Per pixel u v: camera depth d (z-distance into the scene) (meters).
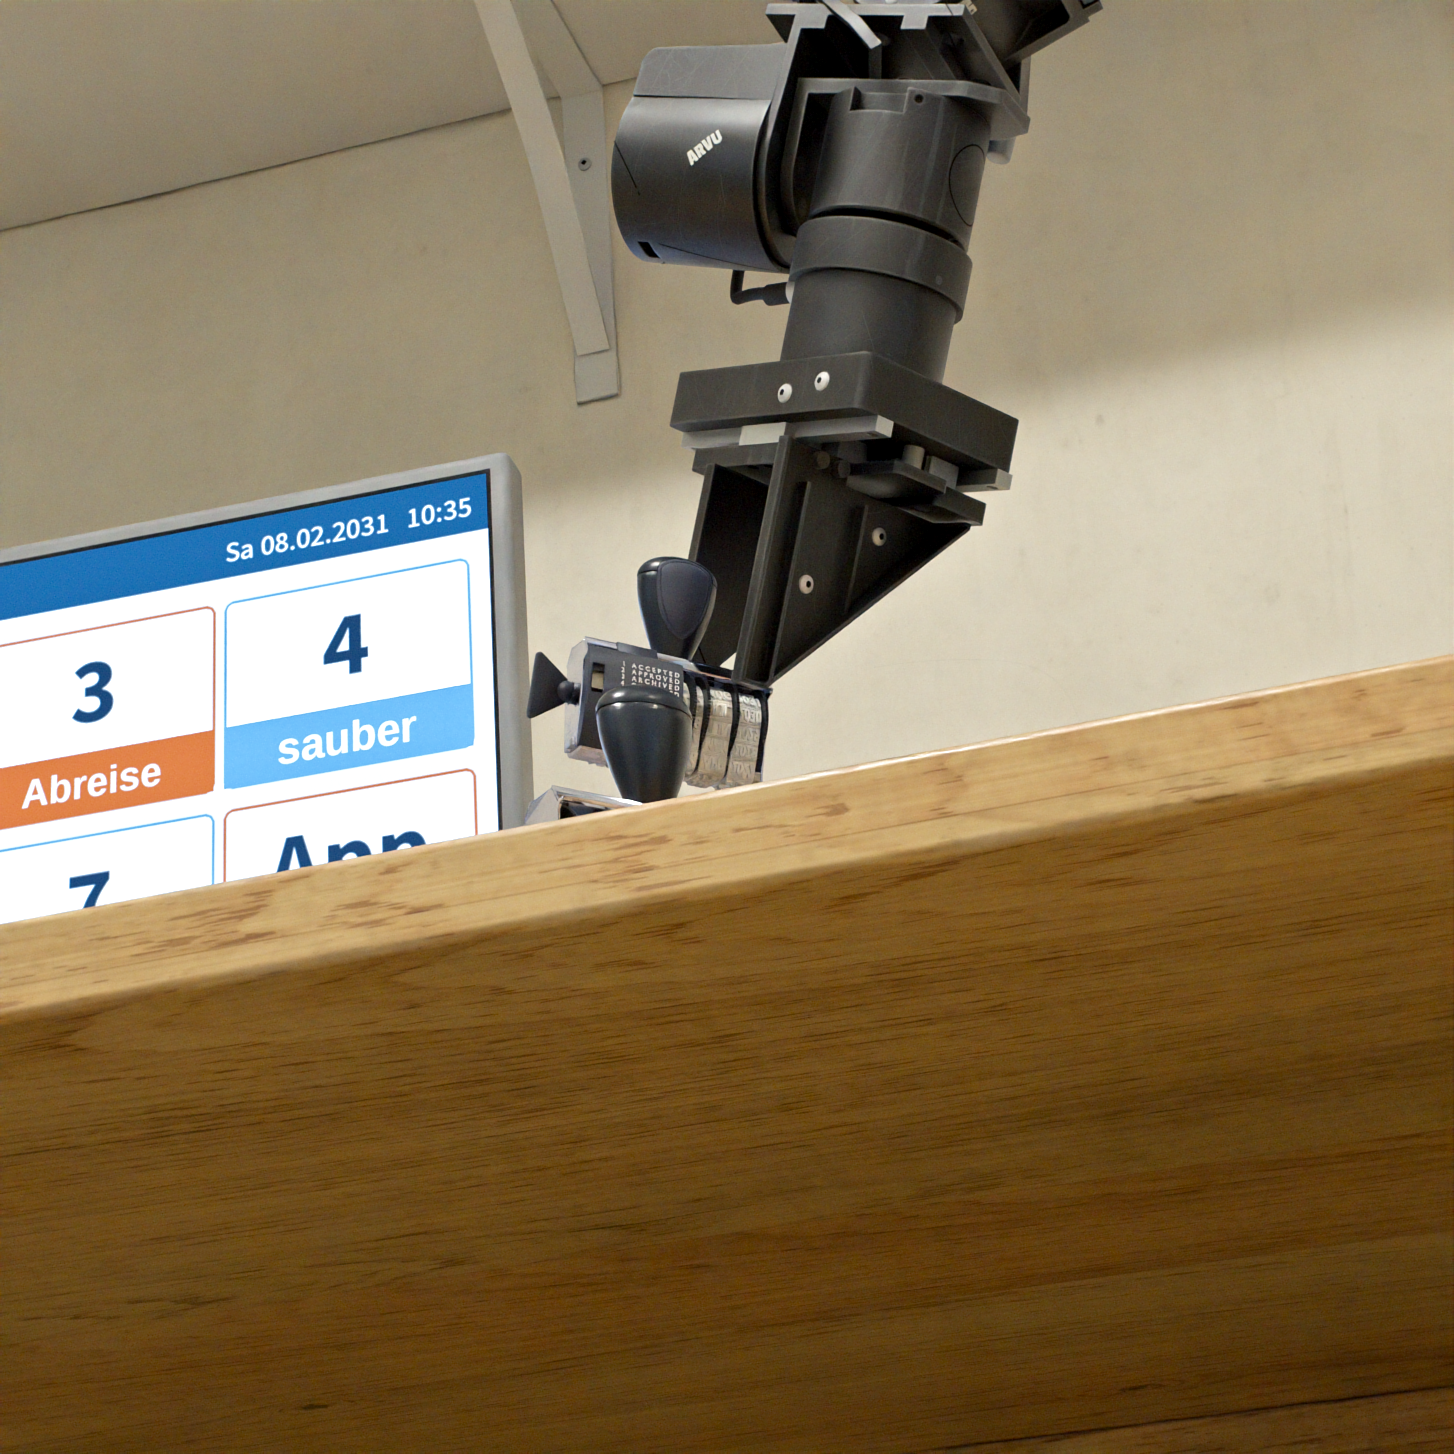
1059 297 1.600
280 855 1.404
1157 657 1.511
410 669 1.422
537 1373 1.085
